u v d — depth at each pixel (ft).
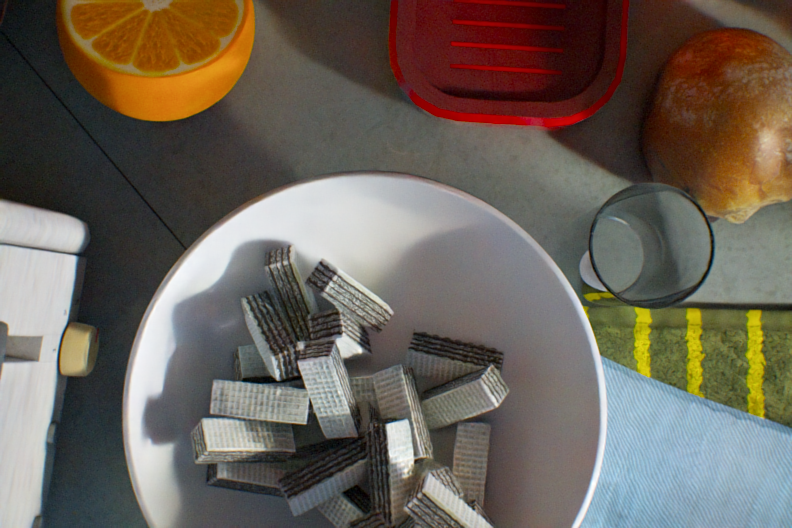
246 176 2.151
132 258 2.142
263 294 2.005
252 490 1.996
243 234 1.967
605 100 2.080
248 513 2.015
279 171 2.152
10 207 1.713
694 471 2.114
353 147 2.155
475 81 2.090
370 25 2.166
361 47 2.164
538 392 2.033
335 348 1.906
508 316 2.046
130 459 1.887
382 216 2.016
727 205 2.028
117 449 2.125
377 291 2.090
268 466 1.988
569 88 2.091
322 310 2.088
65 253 1.953
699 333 2.132
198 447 1.911
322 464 1.950
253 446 1.925
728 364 2.130
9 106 2.153
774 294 2.149
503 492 2.031
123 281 2.140
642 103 2.164
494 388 1.965
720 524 2.089
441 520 1.854
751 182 1.999
